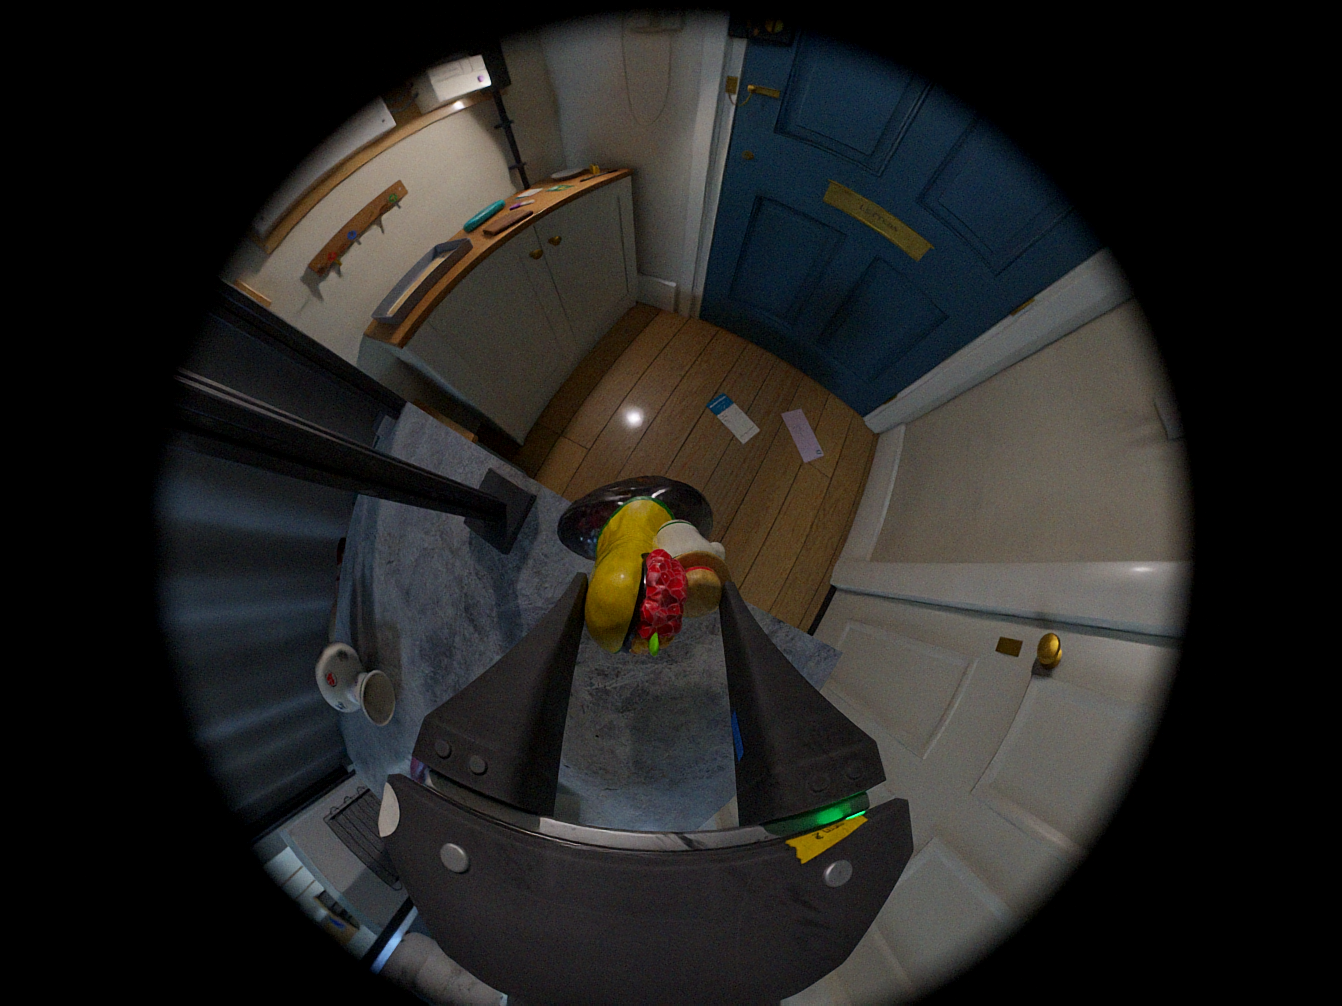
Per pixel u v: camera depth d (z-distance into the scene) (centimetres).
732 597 10.0
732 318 107.8
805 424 116.9
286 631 12.5
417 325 32.4
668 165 34.7
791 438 116.3
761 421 116.3
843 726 5.1
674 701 25.6
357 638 24.0
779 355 116.0
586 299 83.5
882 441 113.6
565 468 112.9
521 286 53.4
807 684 6.5
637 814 24.5
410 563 25.3
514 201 33.8
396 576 25.1
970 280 22.3
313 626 19.2
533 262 48.6
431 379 60.9
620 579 9.0
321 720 16.5
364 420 22.5
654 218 62.1
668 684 25.7
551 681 6.5
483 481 24.9
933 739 31.8
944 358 54.0
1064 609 12.4
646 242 77.0
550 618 8.2
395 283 29.2
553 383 103.6
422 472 13.1
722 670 25.9
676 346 117.2
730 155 26.4
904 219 21.5
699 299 104.0
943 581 51.1
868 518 104.0
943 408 70.3
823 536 114.6
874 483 109.3
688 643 26.0
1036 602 19.7
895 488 94.4
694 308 111.6
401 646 24.6
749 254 68.0
